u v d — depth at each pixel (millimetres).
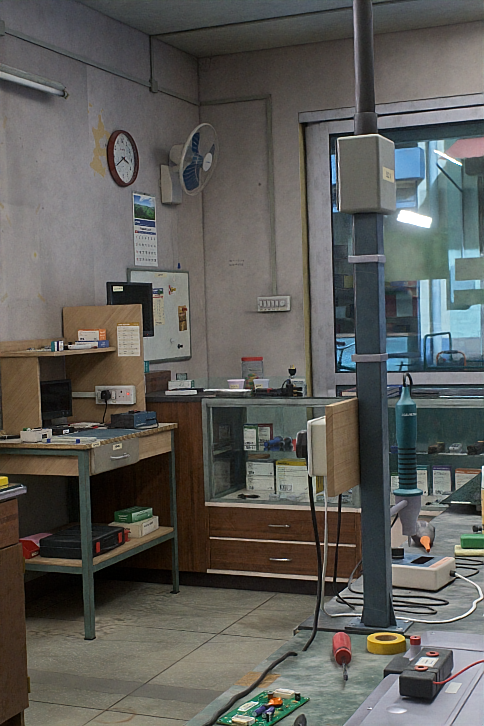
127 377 5278
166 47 6488
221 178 6859
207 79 6860
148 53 6279
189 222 6748
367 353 1792
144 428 4960
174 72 6582
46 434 4627
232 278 6867
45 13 5309
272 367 6794
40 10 5270
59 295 5395
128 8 5731
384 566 1800
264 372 6817
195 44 6536
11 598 3365
